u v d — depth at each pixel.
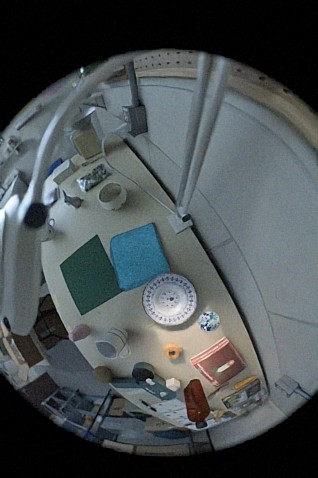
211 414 0.225
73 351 1.043
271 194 0.109
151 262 0.343
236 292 0.352
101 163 0.416
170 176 0.347
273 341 0.214
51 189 0.402
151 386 0.249
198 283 0.345
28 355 0.258
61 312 0.320
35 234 0.073
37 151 0.541
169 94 0.096
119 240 0.354
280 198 0.099
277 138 0.052
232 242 0.255
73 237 0.363
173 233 0.367
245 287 0.285
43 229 0.334
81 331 0.274
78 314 0.323
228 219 0.226
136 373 0.271
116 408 0.591
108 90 0.163
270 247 0.154
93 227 0.368
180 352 0.310
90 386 0.924
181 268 0.351
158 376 0.285
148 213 0.376
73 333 0.246
